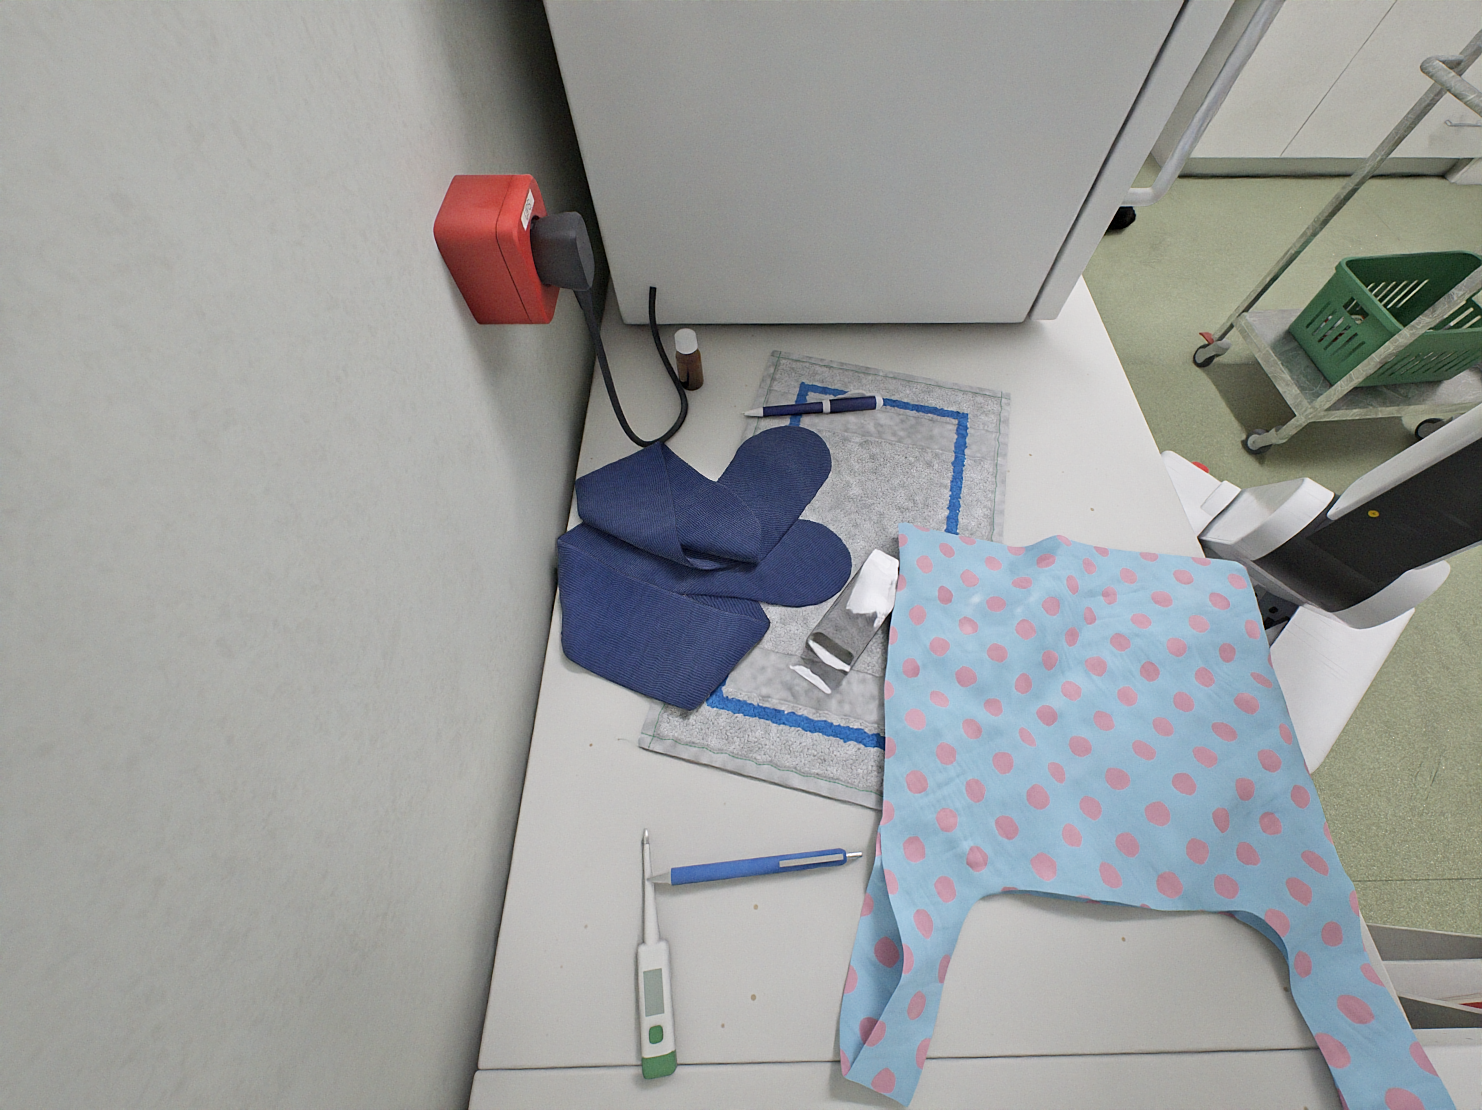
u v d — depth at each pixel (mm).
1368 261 1489
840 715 417
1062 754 406
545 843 379
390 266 276
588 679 431
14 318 135
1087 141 447
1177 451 1685
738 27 382
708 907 362
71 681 145
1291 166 2351
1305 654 993
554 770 400
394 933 274
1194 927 360
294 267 218
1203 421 1741
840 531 491
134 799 160
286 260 214
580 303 384
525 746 433
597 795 393
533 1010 337
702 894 366
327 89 236
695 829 384
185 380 176
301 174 222
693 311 580
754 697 422
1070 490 518
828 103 422
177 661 172
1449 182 2369
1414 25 1899
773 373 578
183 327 175
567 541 482
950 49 395
